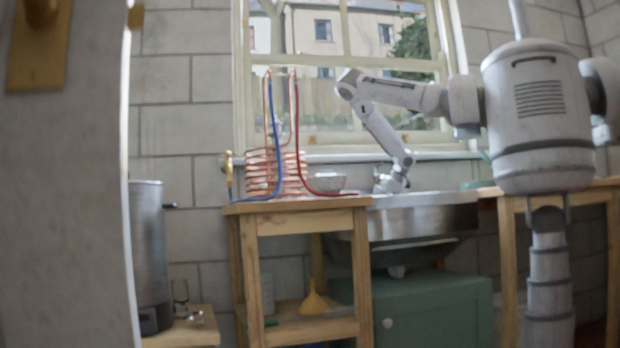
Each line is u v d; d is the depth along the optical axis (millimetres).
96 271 248
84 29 257
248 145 2078
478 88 1356
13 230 234
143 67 1870
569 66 1117
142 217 1338
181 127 1896
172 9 1929
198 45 1945
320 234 1941
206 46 1954
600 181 1732
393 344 1491
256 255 1338
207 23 1964
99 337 244
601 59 1182
